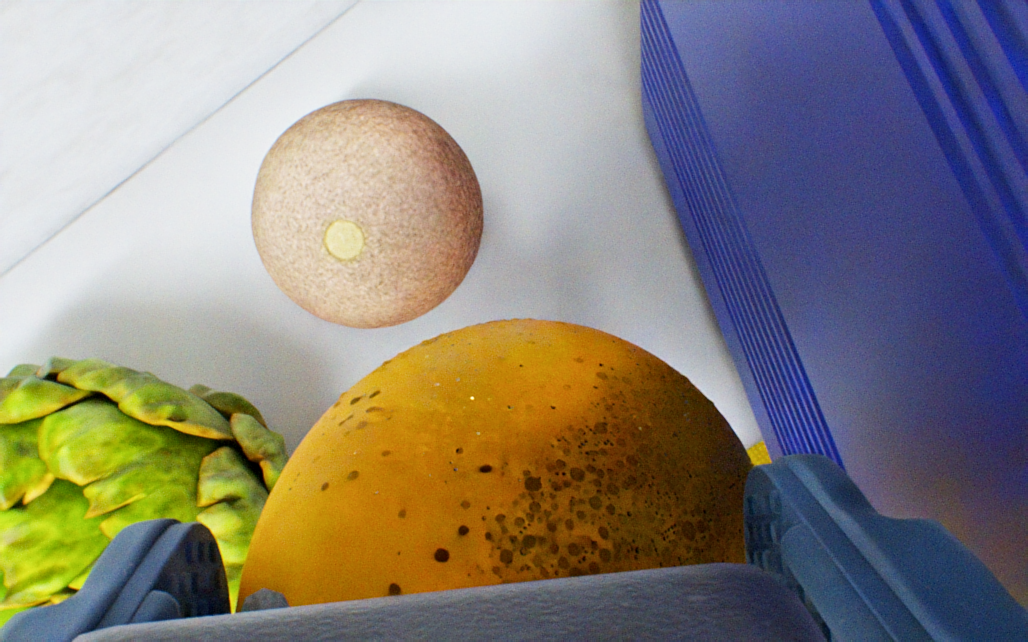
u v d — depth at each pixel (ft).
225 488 0.733
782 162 0.558
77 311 1.079
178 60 1.075
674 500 0.444
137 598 0.354
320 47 1.163
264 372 1.034
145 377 0.785
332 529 0.400
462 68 1.134
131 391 0.755
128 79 1.046
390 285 0.865
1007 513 0.398
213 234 1.094
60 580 0.669
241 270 1.076
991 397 0.379
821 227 0.523
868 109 0.413
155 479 0.706
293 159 0.854
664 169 0.956
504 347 0.490
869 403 0.535
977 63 0.318
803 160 0.519
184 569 0.399
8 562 0.674
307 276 0.868
